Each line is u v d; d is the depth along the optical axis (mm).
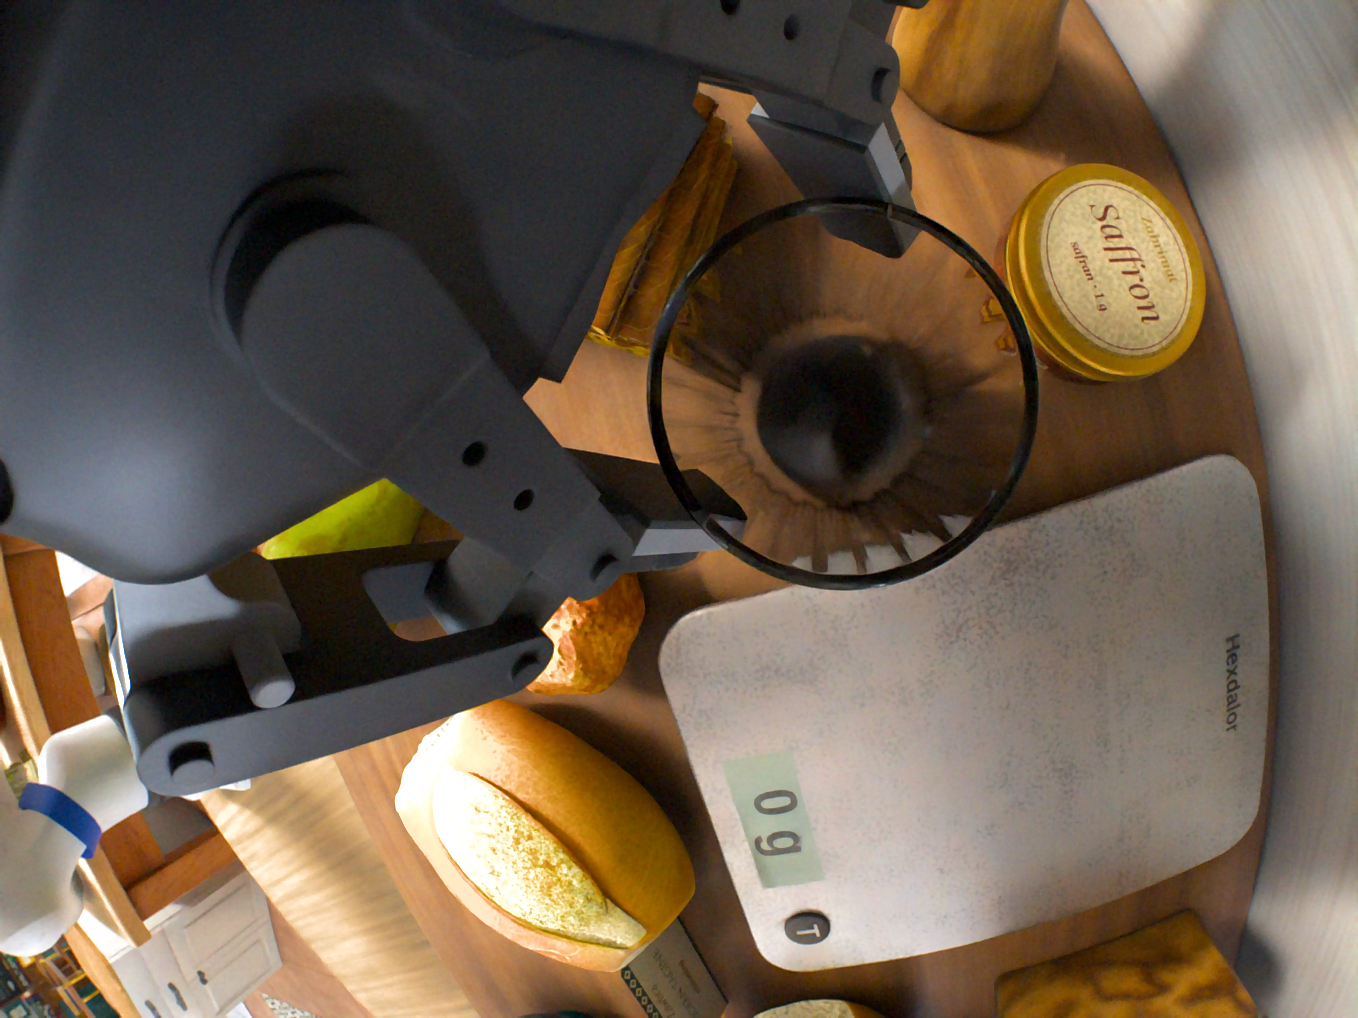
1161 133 151
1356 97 60
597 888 157
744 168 186
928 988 196
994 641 164
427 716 70
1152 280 130
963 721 168
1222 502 142
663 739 211
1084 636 157
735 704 185
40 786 289
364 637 64
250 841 560
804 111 72
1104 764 157
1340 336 100
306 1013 1772
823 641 177
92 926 951
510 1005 252
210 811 579
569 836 163
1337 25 54
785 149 87
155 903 647
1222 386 152
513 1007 252
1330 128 74
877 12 62
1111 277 133
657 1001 185
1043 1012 154
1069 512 156
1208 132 126
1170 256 127
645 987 184
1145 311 132
